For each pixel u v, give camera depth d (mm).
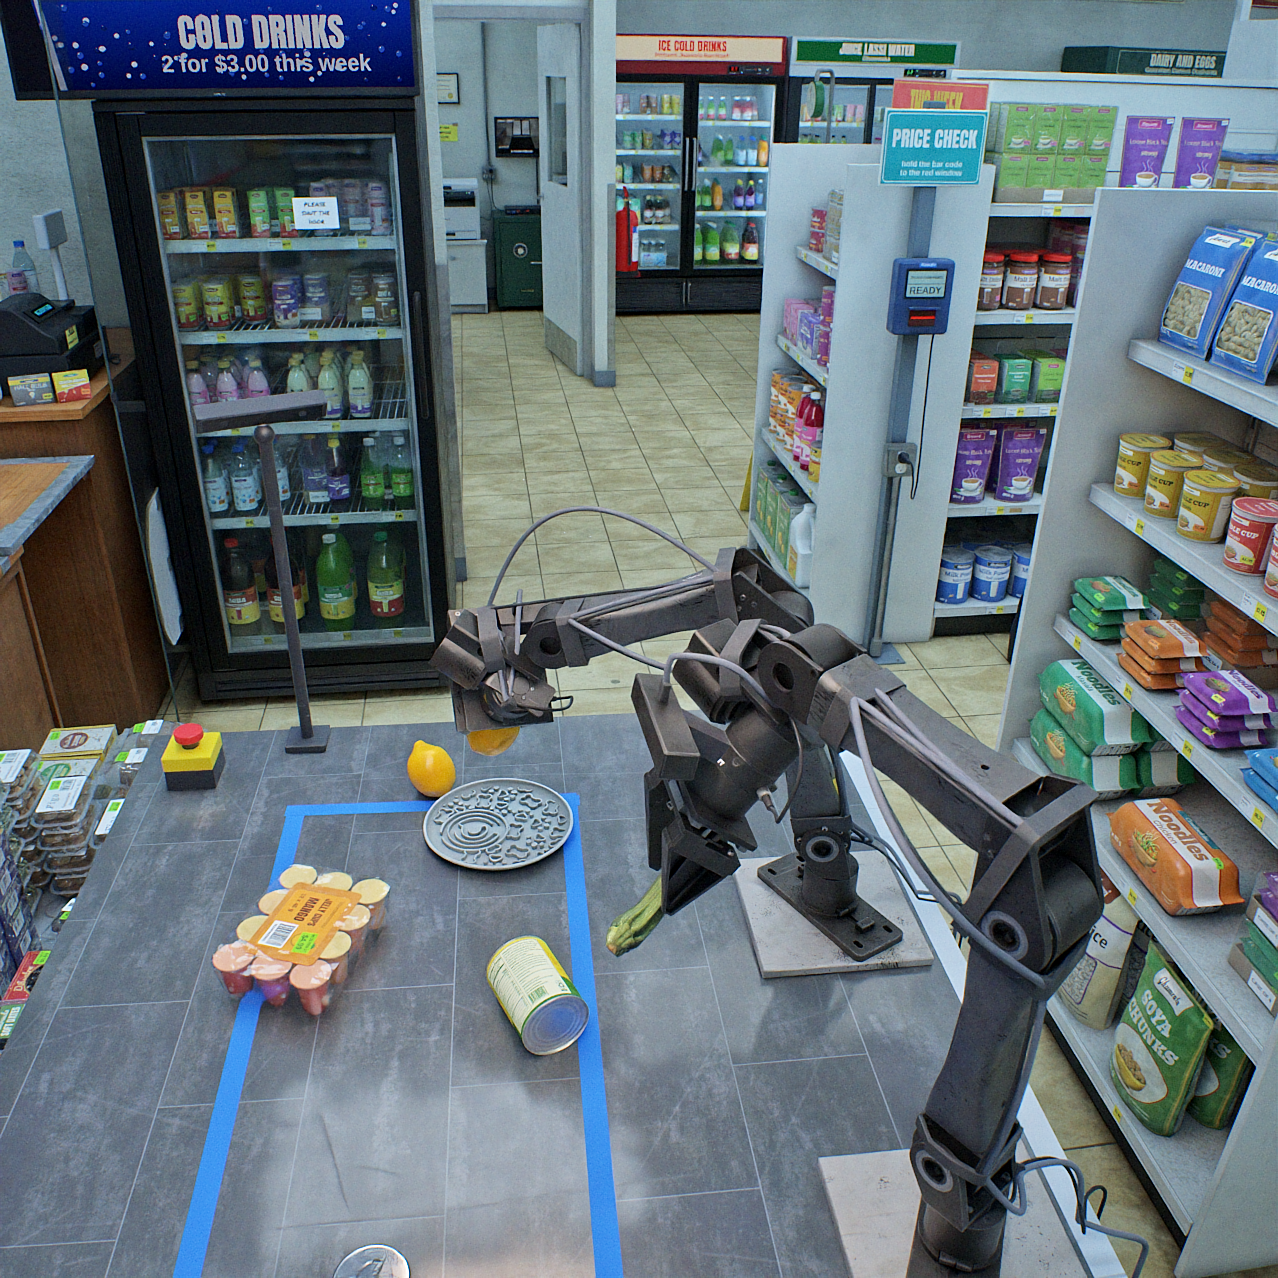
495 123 8663
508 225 8628
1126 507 2050
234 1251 967
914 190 3161
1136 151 3316
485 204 9009
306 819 1528
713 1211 1009
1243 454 1990
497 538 4706
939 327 3249
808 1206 1014
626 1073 1149
